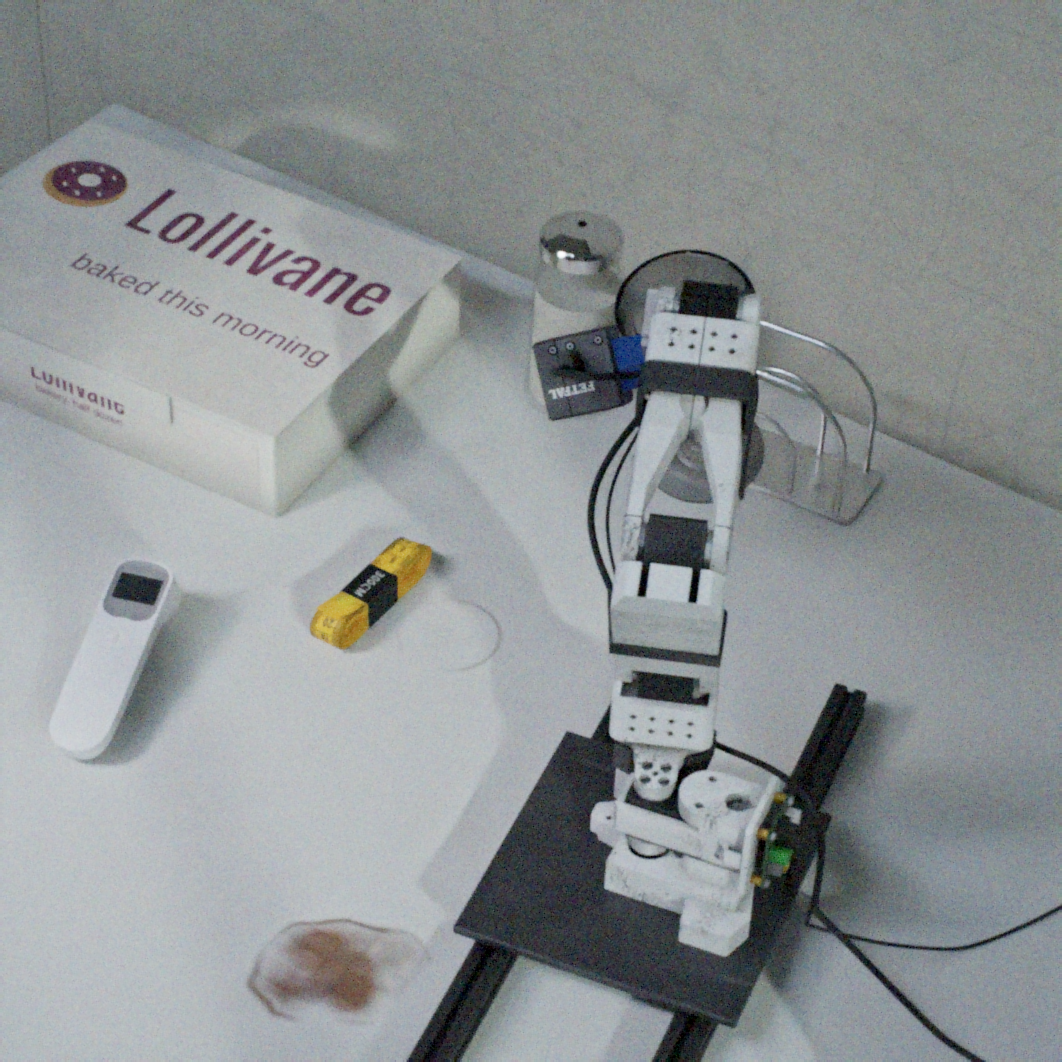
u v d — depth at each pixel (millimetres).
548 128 1869
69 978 1430
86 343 1725
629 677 1398
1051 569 1694
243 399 1687
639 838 1433
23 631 1625
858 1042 1415
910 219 1729
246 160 2003
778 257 1813
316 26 1945
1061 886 1499
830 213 1765
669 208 1845
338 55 1949
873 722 1590
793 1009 1430
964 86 1646
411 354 1792
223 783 1539
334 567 1676
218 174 1869
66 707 1545
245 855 1499
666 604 1277
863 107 1701
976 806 1543
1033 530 1721
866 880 1499
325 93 1979
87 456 1747
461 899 1481
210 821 1517
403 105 1939
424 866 1497
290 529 1701
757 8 1705
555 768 1520
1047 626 1655
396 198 1997
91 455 1748
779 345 1857
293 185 1980
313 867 1494
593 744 1534
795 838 1389
